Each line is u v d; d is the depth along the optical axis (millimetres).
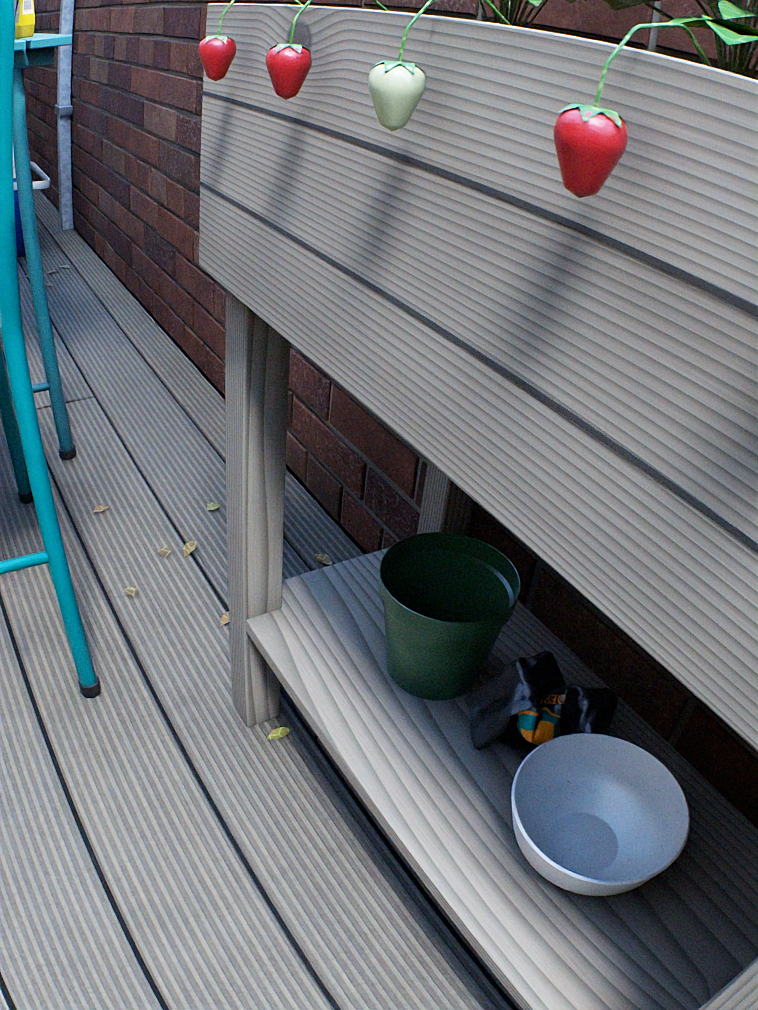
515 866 615
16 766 835
